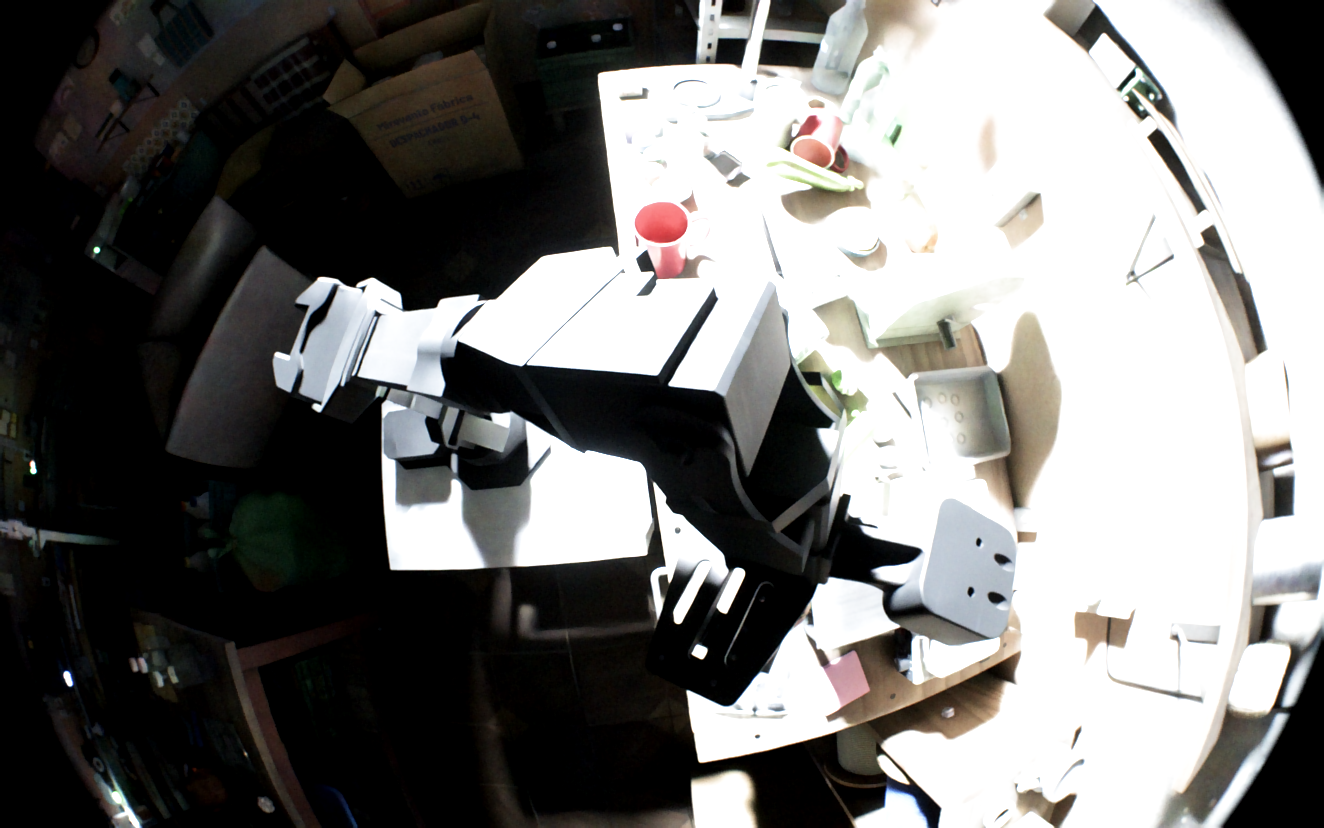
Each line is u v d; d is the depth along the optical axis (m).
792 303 0.560
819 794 0.814
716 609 0.191
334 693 0.992
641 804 1.124
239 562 0.833
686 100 0.706
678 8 1.101
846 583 0.483
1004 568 0.124
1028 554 0.540
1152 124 0.121
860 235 0.635
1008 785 0.309
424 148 1.340
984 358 0.631
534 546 0.654
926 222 0.596
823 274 0.645
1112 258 0.318
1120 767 0.204
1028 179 0.410
